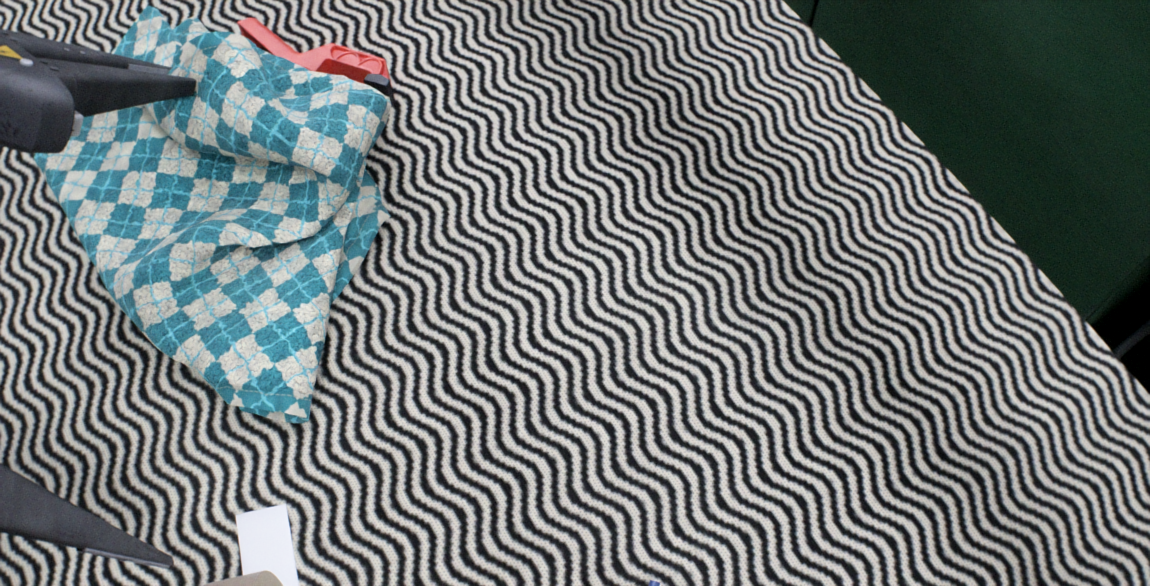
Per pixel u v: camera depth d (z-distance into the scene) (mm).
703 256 536
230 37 491
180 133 508
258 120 482
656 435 484
